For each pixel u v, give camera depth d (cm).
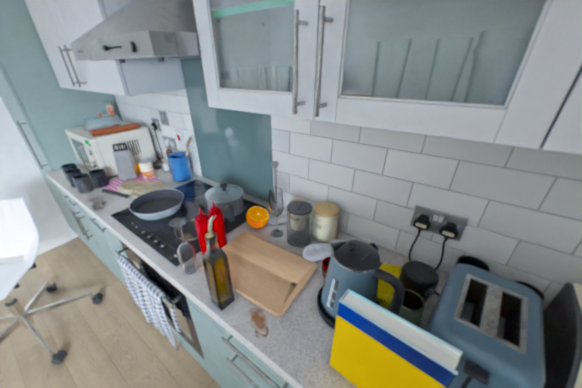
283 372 61.8
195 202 134.4
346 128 90.0
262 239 106.2
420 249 90.9
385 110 50.0
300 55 56.4
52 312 182.4
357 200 99.0
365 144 88.2
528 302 54.8
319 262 93.4
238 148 131.2
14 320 157.9
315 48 53.7
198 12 69.7
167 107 156.9
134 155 173.5
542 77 35.6
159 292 105.3
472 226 77.6
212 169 154.0
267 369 77.5
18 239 157.7
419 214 85.3
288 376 60.9
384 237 98.2
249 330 70.9
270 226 114.2
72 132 168.8
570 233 64.1
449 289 58.8
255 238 104.4
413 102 46.9
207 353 114.8
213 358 111.8
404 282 75.1
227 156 139.6
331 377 59.9
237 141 129.5
